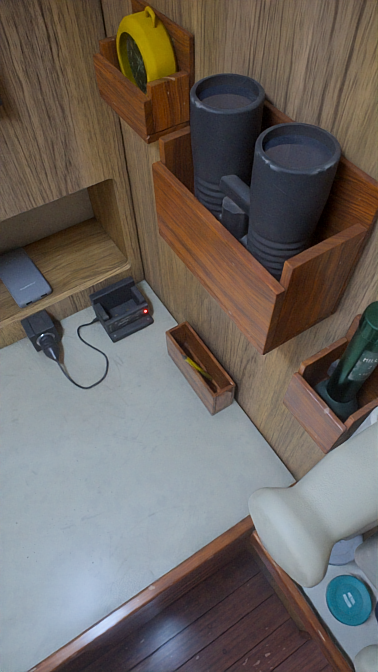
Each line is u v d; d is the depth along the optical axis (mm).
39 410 755
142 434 728
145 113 408
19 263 850
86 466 700
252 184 294
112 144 641
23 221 857
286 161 276
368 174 288
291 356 504
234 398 766
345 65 265
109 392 772
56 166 618
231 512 658
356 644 521
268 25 303
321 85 287
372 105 262
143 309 823
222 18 340
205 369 779
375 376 373
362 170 289
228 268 344
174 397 764
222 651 1227
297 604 522
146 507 664
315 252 290
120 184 701
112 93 451
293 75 304
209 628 1257
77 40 516
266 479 683
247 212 332
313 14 268
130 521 654
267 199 284
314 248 292
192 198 353
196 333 782
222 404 726
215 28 352
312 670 1199
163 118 422
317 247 292
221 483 681
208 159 331
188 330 759
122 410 752
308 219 293
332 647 496
